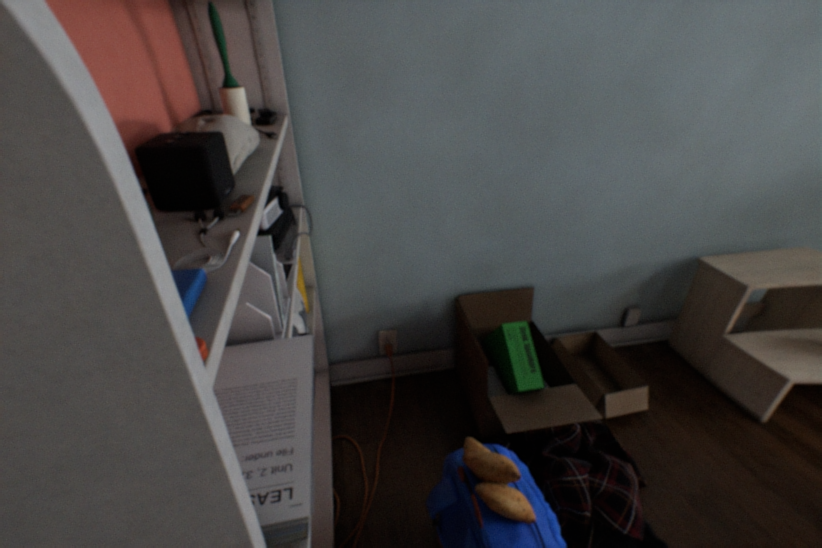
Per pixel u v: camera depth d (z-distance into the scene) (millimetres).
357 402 1563
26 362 243
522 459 1295
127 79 706
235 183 657
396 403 1555
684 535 1184
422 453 1379
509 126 1257
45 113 186
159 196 551
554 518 796
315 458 1275
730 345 1515
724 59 1275
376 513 1218
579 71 1211
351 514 1217
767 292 1733
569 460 1200
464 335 1472
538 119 1261
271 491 441
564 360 1604
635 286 1674
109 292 230
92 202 205
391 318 1546
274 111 1103
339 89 1125
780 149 1464
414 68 1131
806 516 1271
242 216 548
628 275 1638
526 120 1256
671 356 1747
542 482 1224
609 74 1231
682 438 1421
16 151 192
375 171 1254
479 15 1095
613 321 1753
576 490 1117
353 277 1427
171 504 325
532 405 1273
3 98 183
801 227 1652
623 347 1796
